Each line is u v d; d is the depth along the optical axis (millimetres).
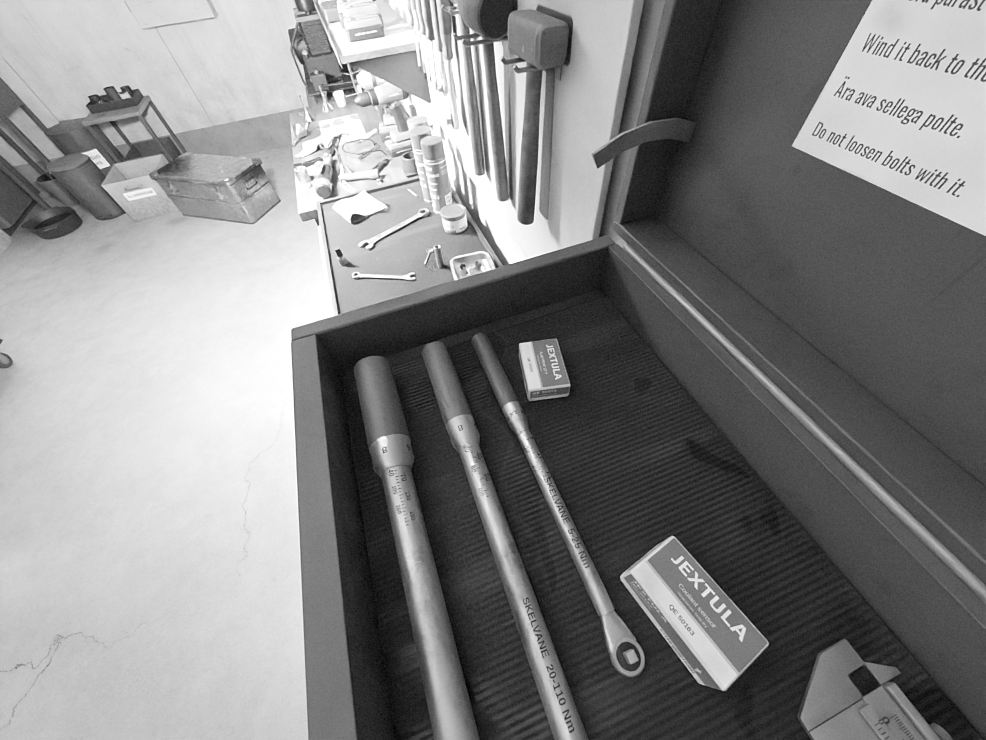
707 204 334
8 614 1423
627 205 379
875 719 209
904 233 215
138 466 1769
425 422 352
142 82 3265
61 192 3362
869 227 229
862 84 212
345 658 201
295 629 1328
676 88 305
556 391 347
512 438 335
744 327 299
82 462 1803
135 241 3008
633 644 234
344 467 304
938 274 207
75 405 2021
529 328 415
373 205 1251
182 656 1303
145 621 1376
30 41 2898
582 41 420
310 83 2805
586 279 430
